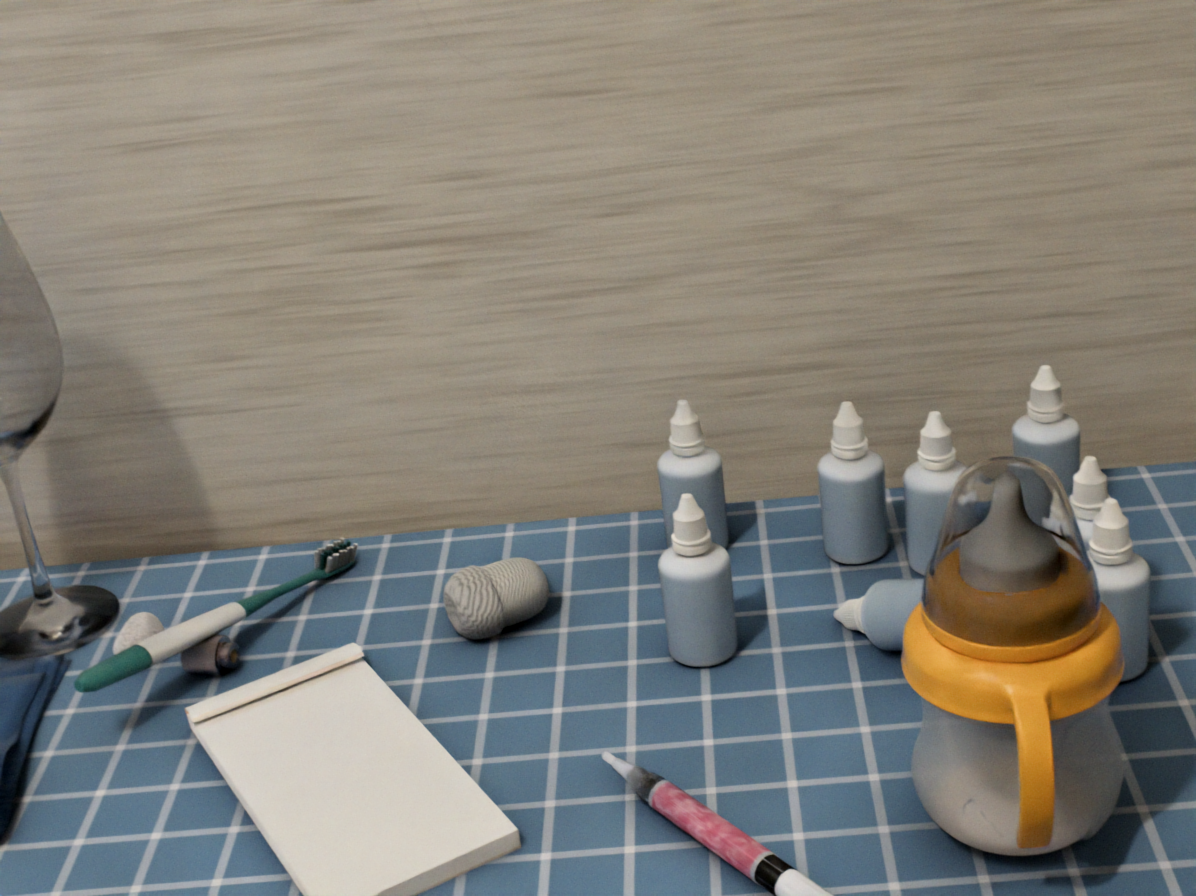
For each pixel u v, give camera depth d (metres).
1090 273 0.955
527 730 0.806
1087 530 0.801
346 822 0.747
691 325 0.973
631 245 0.953
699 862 0.711
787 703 0.801
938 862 0.695
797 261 0.955
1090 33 0.899
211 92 0.921
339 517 1.030
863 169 0.932
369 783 0.769
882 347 0.977
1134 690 0.780
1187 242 0.947
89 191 0.946
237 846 0.754
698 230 0.949
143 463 1.017
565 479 1.016
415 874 0.711
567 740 0.795
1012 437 0.999
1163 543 0.886
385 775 0.773
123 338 0.983
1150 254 0.950
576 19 0.901
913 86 0.912
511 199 0.943
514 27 0.903
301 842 0.738
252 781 0.780
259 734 0.812
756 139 0.926
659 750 0.781
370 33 0.906
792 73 0.911
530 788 0.767
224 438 1.009
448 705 0.831
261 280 0.966
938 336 0.973
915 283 0.960
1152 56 0.903
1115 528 0.760
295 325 0.977
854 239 0.949
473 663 0.860
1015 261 0.953
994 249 0.950
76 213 0.951
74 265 0.964
